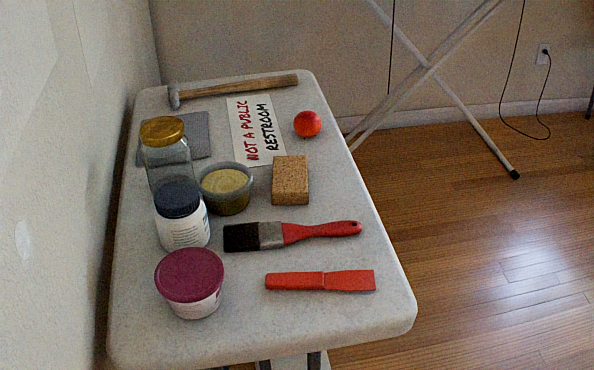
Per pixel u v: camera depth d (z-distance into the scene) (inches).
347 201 35.87
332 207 35.43
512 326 61.69
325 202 35.84
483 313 63.58
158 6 74.78
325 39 83.65
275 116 44.52
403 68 89.65
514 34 88.63
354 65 87.66
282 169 36.90
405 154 90.36
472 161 88.54
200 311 27.92
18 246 19.18
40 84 23.89
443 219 77.36
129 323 28.16
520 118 99.73
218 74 84.15
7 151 19.13
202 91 47.03
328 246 32.61
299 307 28.99
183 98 46.87
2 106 18.86
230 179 35.55
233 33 80.10
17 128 20.44
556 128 97.01
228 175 35.85
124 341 27.20
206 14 77.21
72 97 29.84
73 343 24.09
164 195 30.95
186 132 42.73
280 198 35.23
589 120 99.75
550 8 86.04
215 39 80.16
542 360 57.41
